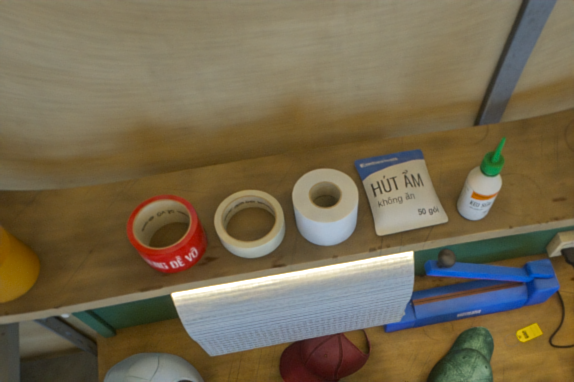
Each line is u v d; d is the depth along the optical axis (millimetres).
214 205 620
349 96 639
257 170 638
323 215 557
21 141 623
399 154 643
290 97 620
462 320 1141
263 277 609
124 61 543
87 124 605
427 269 912
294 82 599
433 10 559
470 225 617
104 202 619
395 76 622
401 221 607
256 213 617
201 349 1107
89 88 566
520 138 664
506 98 684
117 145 639
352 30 553
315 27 541
